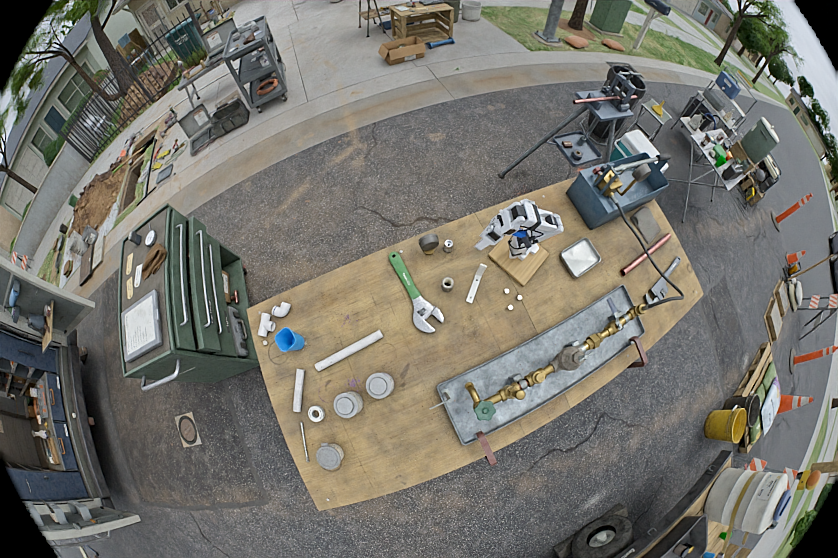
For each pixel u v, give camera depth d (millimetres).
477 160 2137
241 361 1321
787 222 2063
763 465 714
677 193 2079
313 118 2352
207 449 1459
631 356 839
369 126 2280
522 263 940
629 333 861
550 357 851
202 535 1174
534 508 1353
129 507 1089
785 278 1741
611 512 1243
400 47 2471
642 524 1182
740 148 1299
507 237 970
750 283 1756
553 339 868
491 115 2309
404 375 850
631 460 1397
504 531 1309
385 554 1266
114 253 2006
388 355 869
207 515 1260
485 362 839
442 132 2237
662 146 2282
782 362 1394
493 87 2455
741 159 1339
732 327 1632
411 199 2029
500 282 935
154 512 1156
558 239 981
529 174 2095
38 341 820
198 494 1318
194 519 1223
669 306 888
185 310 940
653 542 705
